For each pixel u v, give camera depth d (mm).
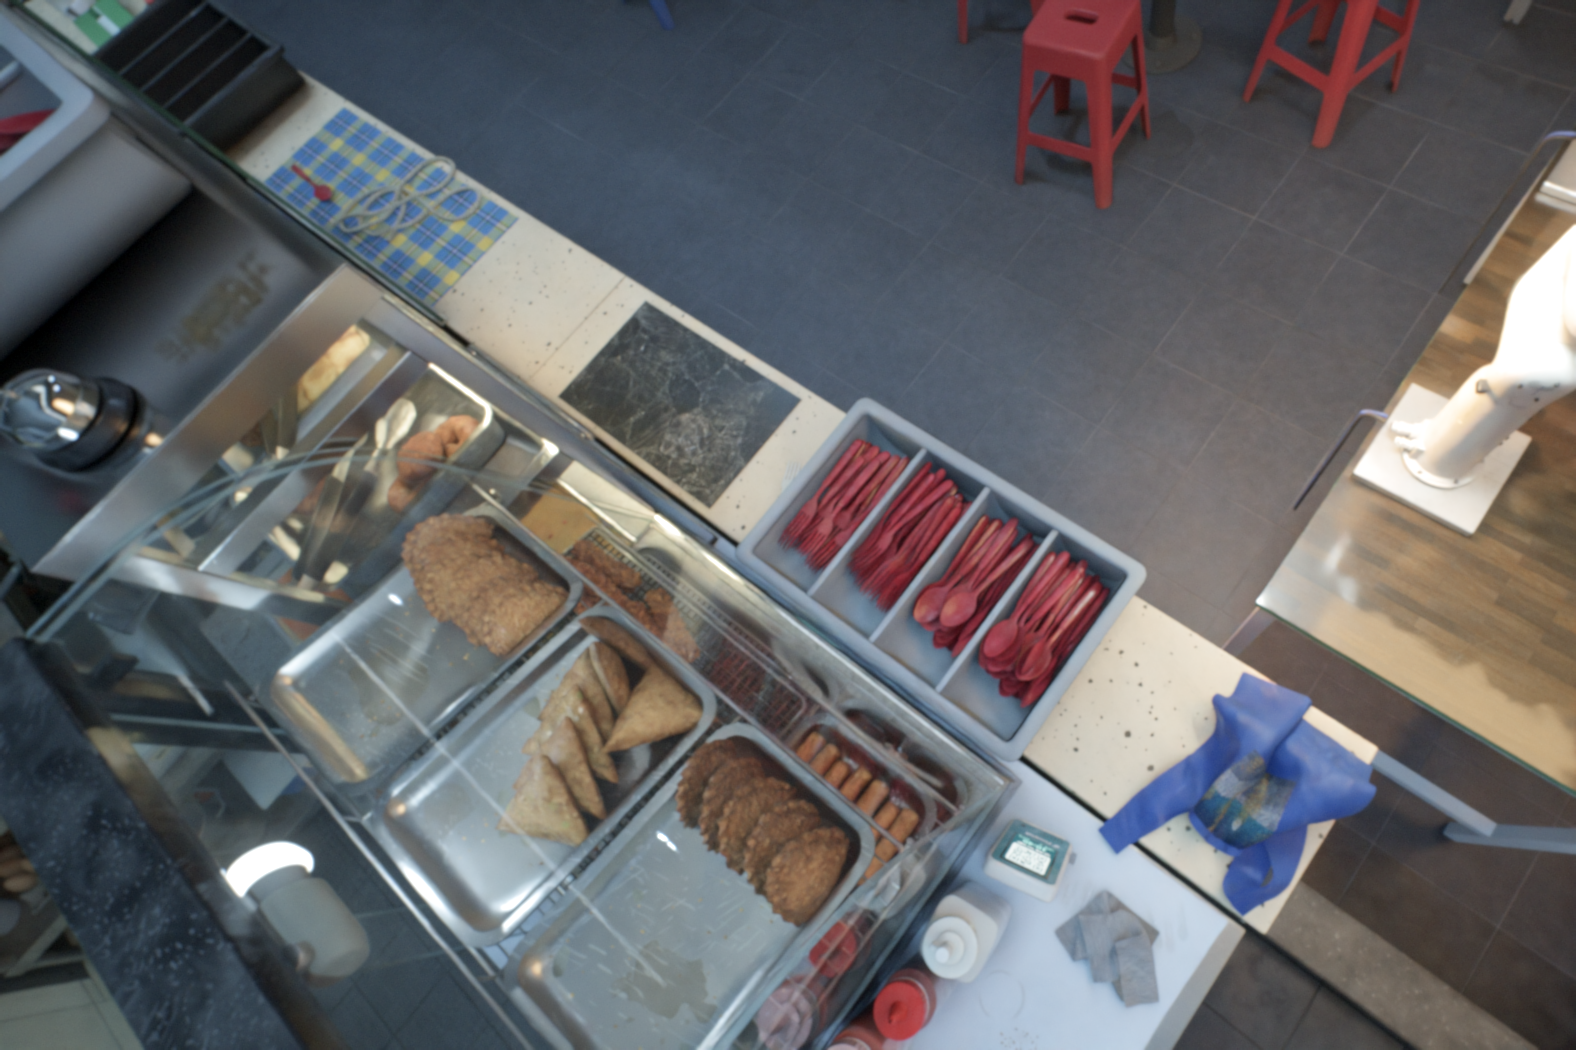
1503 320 1195
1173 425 2021
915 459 1036
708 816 549
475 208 1471
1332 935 1527
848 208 2451
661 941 565
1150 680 981
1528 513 1094
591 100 2828
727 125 2667
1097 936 882
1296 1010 1556
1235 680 964
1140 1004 868
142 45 1743
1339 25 2366
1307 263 2113
